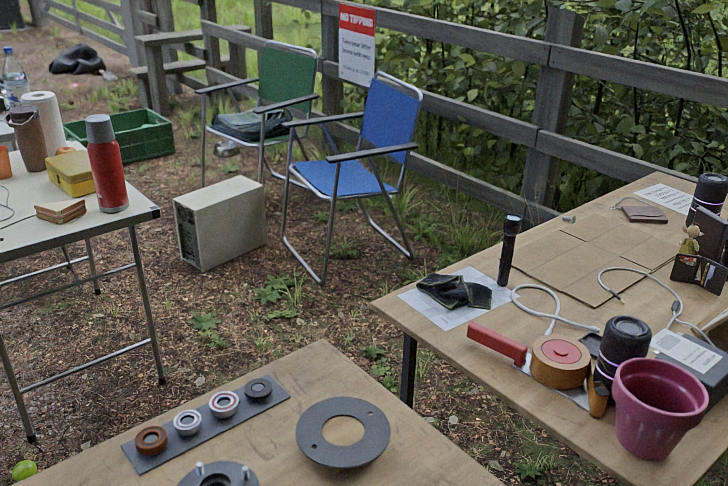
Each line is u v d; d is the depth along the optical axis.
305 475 1.020
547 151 2.677
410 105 2.794
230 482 0.941
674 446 1.045
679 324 1.402
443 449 1.073
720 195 1.719
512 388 1.210
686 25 2.764
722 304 1.427
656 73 2.225
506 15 3.877
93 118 1.847
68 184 2.030
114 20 6.285
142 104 5.244
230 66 5.382
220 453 1.056
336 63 3.643
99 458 1.042
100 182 1.910
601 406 1.126
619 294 1.504
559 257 1.638
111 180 1.912
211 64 4.868
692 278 1.543
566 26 2.479
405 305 1.447
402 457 1.056
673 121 4.038
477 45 2.794
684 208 1.929
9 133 2.583
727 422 1.141
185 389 2.286
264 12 4.626
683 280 1.552
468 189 3.101
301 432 1.055
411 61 3.656
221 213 2.956
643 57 2.765
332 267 3.054
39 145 2.193
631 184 2.085
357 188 2.892
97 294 2.808
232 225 3.033
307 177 2.967
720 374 1.142
